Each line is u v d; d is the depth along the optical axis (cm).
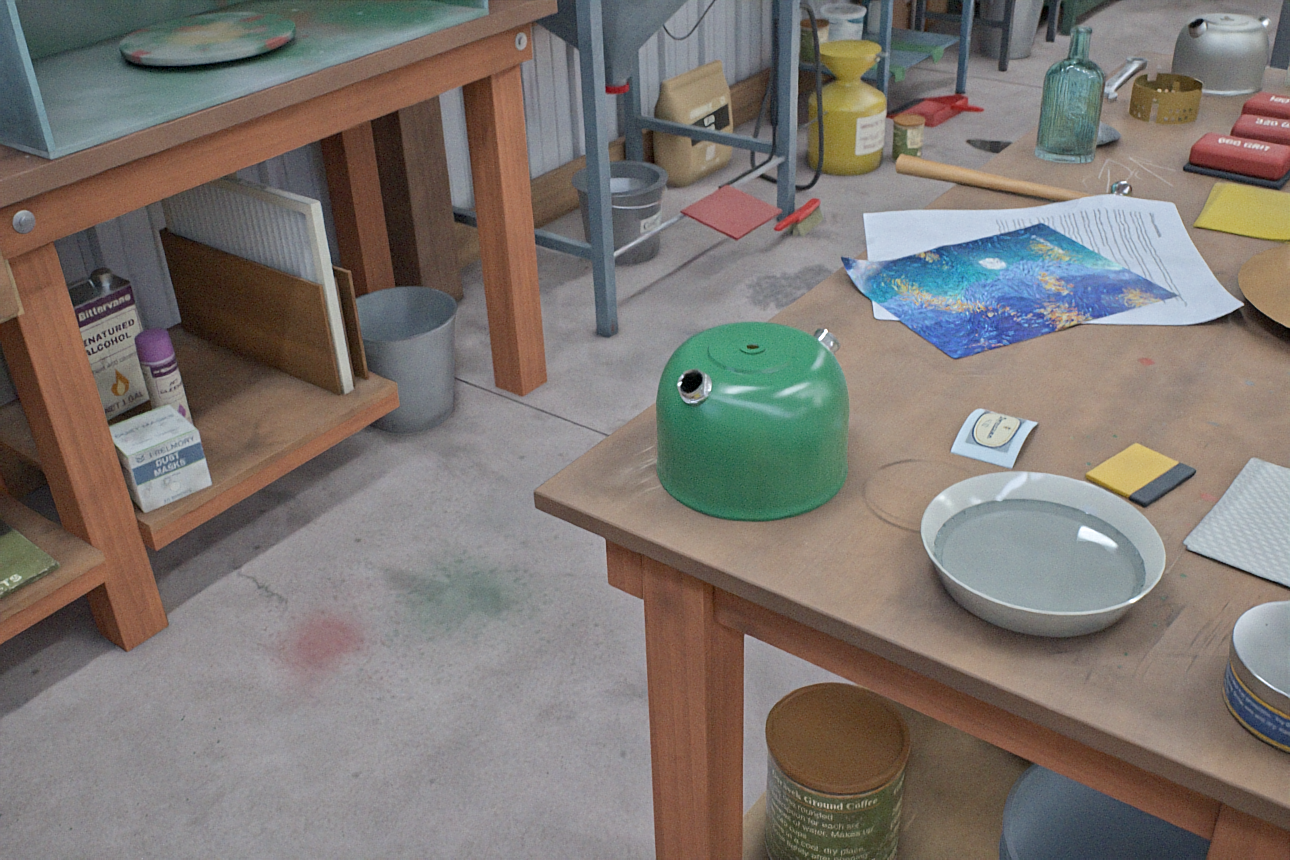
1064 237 142.2
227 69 211.8
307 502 262.7
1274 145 155.0
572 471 106.5
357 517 257.4
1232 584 90.5
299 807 192.9
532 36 360.4
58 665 222.6
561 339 319.8
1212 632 86.3
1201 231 142.9
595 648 221.0
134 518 217.7
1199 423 108.8
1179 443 106.3
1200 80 183.5
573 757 199.5
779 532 98.1
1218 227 142.7
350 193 301.6
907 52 450.4
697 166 404.7
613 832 186.6
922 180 402.2
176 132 193.8
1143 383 114.9
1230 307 123.9
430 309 290.8
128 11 234.8
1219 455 104.6
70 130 187.3
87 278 245.8
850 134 400.6
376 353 269.3
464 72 244.9
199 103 196.3
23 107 177.9
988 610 86.2
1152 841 129.1
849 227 372.6
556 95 375.7
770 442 95.9
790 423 95.7
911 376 117.7
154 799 195.3
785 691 210.1
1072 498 96.2
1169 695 81.5
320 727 207.3
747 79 454.4
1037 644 86.1
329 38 226.2
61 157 180.7
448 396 286.1
